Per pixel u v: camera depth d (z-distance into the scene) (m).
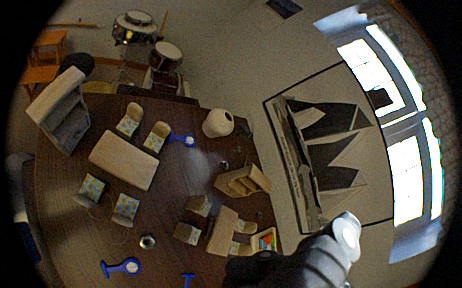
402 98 0.335
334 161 0.544
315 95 0.576
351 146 0.480
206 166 0.407
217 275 0.291
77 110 0.125
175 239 0.260
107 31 0.489
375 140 0.390
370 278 0.291
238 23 0.854
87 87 0.395
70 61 0.279
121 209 0.174
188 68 1.407
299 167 0.673
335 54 0.457
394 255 0.247
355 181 0.468
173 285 0.200
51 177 0.092
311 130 0.615
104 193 0.181
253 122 0.865
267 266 0.070
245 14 0.790
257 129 0.849
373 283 0.258
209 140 0.451
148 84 0.840
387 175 0.347
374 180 0.397
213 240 0.272
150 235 0.223
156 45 0.657
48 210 0.069
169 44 0.753
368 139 0.416
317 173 0.606
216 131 0.394
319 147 0.593
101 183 0.159
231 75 0.960
